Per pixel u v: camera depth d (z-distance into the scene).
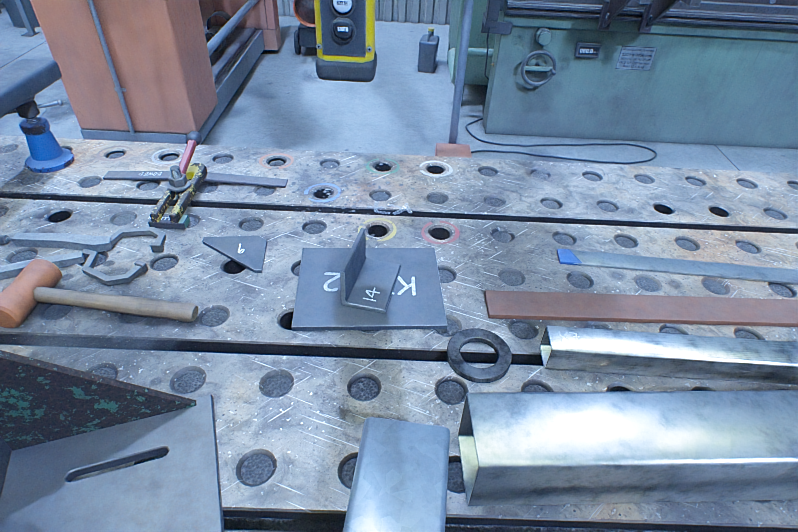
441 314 0.846
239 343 0.797
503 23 2.710
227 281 0.896
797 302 0.910
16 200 1.049
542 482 0.578
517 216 1.098
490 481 0.572
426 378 0.758
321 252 0.953
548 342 0.809
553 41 2.802
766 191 1.221
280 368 0.760
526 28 2.760
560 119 3.094
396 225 1.046
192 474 0.615
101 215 1.024
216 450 0.644
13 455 0.622
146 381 0.731
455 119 2.618
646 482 0.589
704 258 1.011
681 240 1.063
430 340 0.815
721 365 0.754
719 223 1.108
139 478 0.608
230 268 0.954
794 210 1.162
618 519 0.614
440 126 3.212
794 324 0.872
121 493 0.594
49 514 0.573
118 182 1.118
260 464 0.649
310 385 0.739
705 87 2.958
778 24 2.692
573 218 1.100
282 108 3.303
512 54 2.849
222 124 3.091
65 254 0.905
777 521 0.621
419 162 1.247
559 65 2.885
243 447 0.662
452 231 1.039
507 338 0.826
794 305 0.904
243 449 0.659
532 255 0.992
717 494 0.617
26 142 1.230
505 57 2.860
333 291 0.875
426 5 4.777
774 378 0.768
